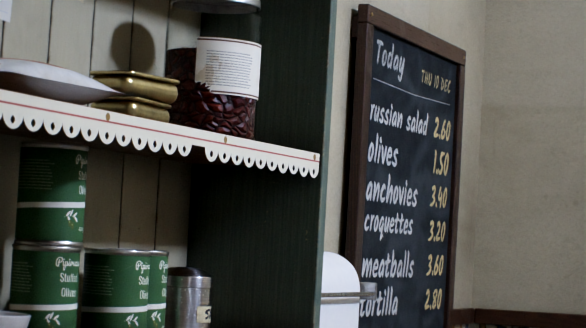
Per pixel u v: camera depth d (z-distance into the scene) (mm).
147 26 1973
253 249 2060
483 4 3472
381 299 2824
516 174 3434
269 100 2066
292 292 2034
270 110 2065
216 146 1744
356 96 2686
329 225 2643
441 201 3139
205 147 1719
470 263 3437
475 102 3433
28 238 1601
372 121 2751
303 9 2056
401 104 2894
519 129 3438
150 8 1978
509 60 3459
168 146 1732
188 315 1860
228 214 2079
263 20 2078
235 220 2074
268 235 2053
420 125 3001
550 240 3392
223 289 2074
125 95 1666
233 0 1854
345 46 2686
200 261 2090
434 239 3104
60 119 1435
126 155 1933
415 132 2974
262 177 2062
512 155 3441
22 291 1597
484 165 3465
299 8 2058
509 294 3421
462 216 3367
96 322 1656
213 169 2092
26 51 1713
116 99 1662
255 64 1876
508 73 3457
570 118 3393
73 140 1718
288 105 2055
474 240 3460
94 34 1850
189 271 1871
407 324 2968
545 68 3424
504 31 3468
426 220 3055
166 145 1633
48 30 1754
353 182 2677
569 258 3372
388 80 2823
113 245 1910
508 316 3406
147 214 1989
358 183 2673
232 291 2068
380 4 2844
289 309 2034
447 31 3227
